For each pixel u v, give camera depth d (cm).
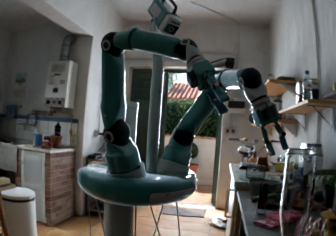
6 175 342.6
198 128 126.3
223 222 337.5
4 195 164.4
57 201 279.0
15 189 180.9
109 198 100.0
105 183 100.0
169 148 128.0
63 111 329.0
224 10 364.1
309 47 198.9
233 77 89.9
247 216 90.2
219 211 390.0
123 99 101.4
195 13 384.5
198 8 366.1
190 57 78.1
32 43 345.9
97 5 327.7
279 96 319.2
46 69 338.0
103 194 100.2
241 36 409.7
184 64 423.0
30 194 178.5
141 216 346.4
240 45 409.2
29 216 173.4
